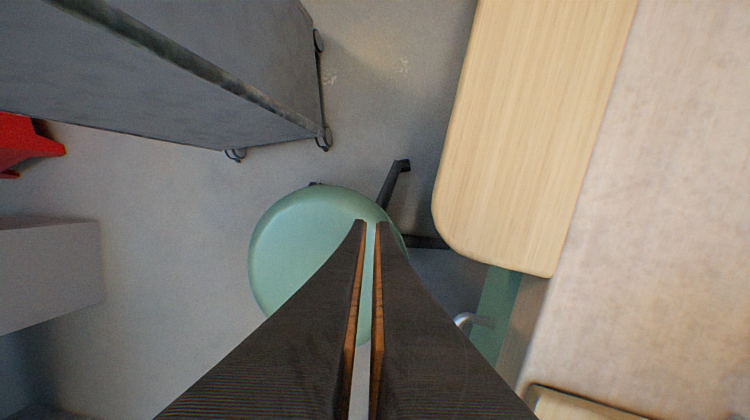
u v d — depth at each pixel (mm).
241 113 613
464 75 134
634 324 129
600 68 122
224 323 1156
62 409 1399
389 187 865
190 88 465
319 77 978
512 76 129
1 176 1245
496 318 246
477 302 951
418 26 900
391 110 943
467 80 133
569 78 125
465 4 868
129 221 1198
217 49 456
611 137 123
